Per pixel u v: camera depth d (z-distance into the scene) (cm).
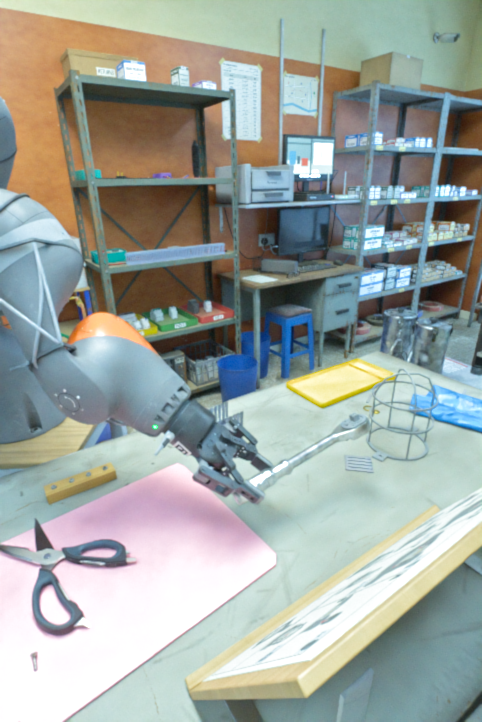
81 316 238.5
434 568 23.9
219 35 235.3
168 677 44.0
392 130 335.2
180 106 235.1
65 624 48.0
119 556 56.8
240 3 235.9
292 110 277.7
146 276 259.3
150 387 55.8
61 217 221.3
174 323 240.3
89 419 54.4
